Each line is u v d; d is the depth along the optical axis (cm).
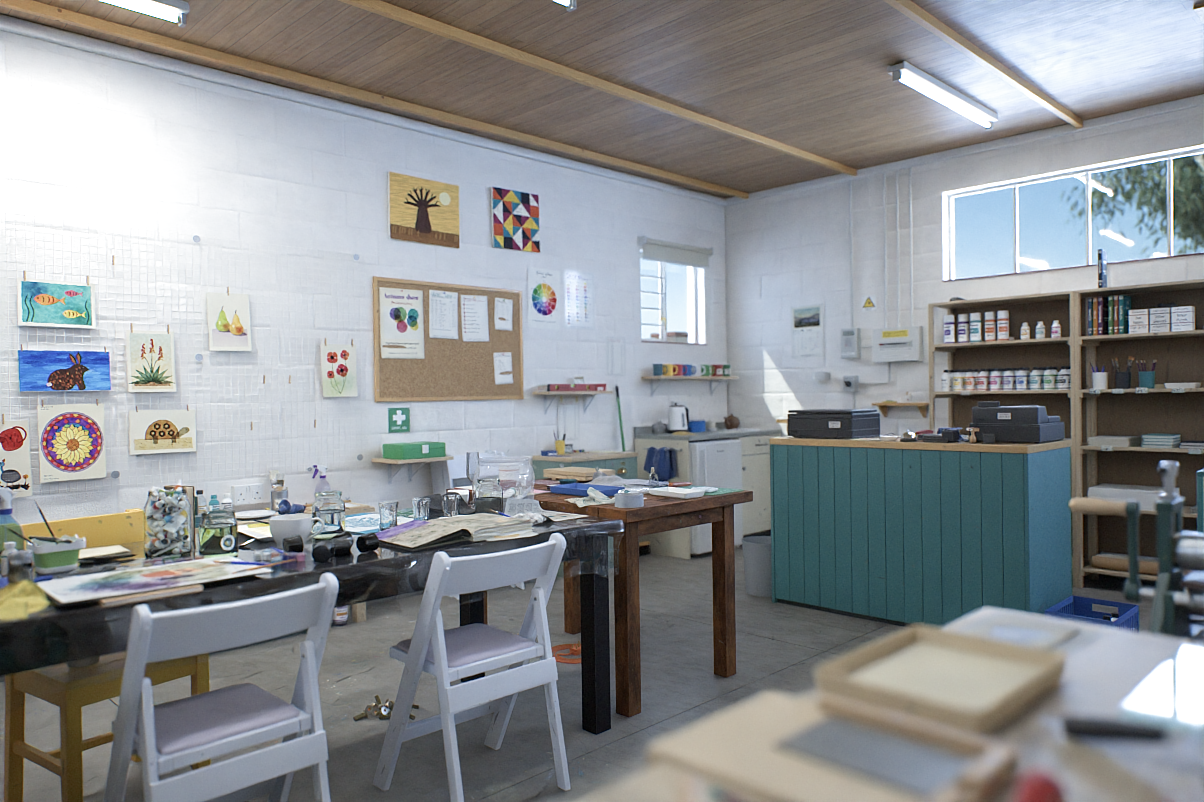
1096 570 507.8
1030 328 564.0
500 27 388.1
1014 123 541.5
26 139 379.2
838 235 664.5
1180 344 505.3
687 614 465.1
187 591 200.4
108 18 374.8
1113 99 500.1
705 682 355.8
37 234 381.8
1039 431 402.3
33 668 184.1
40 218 382.8
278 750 202.0
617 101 488.1
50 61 386.1
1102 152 534.2
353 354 487.4
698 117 511.2
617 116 514.4
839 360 665.4
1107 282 533.2
